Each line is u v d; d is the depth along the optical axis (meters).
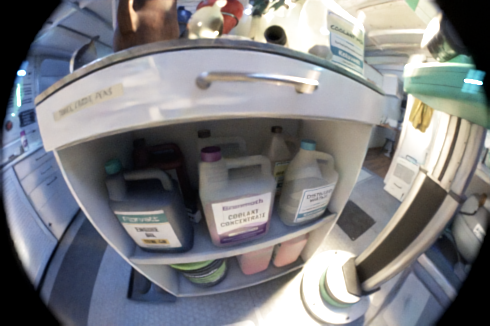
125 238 0.275
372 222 0.886
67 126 0.085
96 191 0.205
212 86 0.141
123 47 0.111
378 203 1.092
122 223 0.239
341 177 0.431
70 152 0.132
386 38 0.700
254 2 0.185
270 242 0.373
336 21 0.169
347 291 0.383
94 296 0.252
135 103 0.120
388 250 0.316
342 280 0.446
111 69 0.089
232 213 0.309
